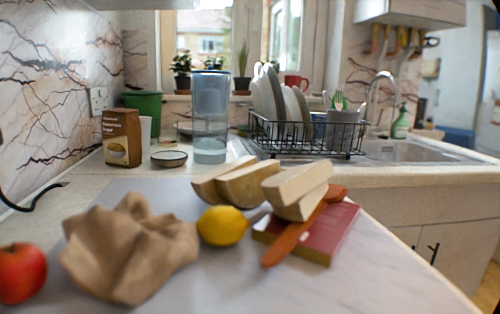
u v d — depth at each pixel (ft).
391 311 0.805
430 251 2.616
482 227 2.593
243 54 3.986
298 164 2.400
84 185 1.861
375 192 2.384
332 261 1.036
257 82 2.814
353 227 1.345
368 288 0.918
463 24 3.029
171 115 4.014
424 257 2.631
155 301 0.867
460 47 7.241
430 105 10.796
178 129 3.328
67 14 2.050
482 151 6.633
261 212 1.504
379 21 3.452
